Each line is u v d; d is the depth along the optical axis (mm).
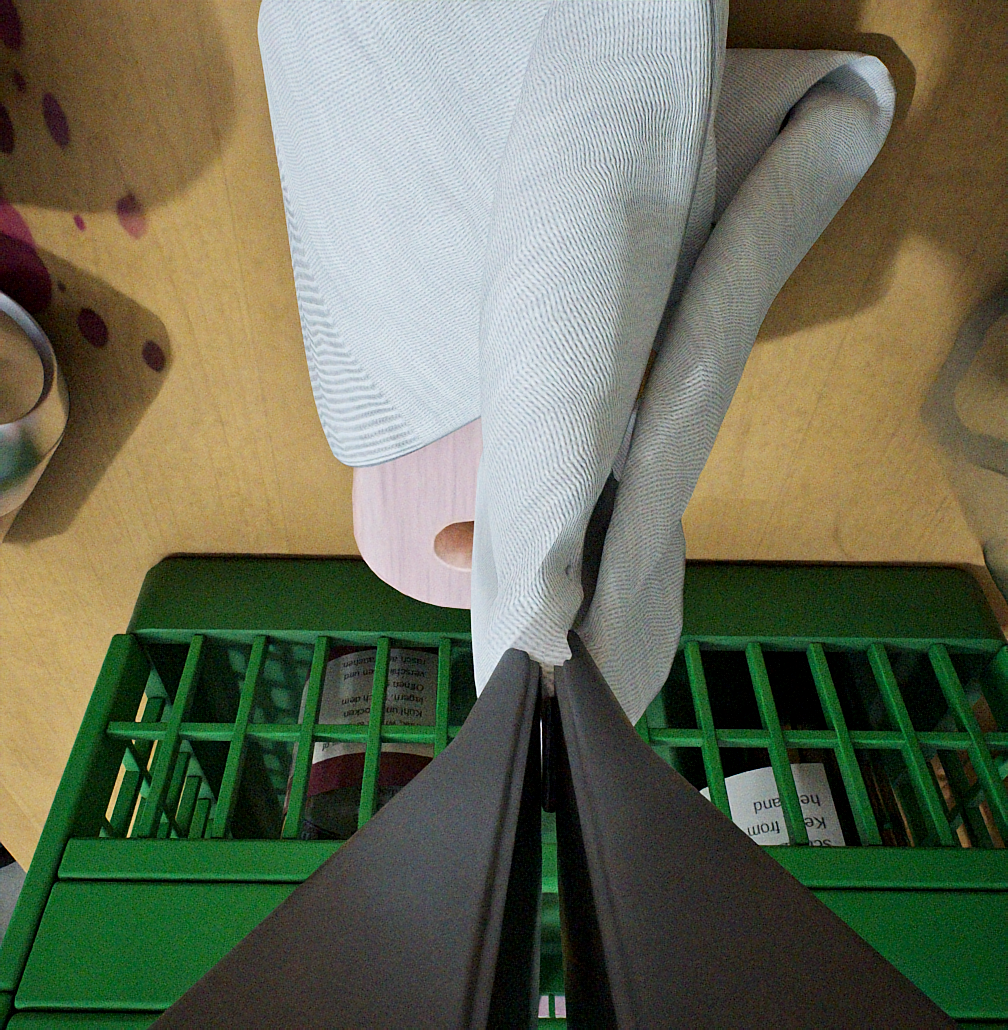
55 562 318
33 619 343
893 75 196
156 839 241
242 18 188
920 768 259
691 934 54
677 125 120
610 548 111
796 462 280
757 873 59
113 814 287
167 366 255
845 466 281
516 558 105
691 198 129
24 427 211
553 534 102
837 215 220
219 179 214
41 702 387
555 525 102
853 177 182
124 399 263
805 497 292
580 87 115
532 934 83
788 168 160
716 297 138
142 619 292
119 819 286
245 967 52
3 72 196
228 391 261
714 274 142
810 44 191
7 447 209
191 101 201
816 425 269
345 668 310
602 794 69
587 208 112
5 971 218
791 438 273
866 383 257
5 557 316
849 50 192
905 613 297
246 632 289
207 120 204
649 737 266
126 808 288
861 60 181
